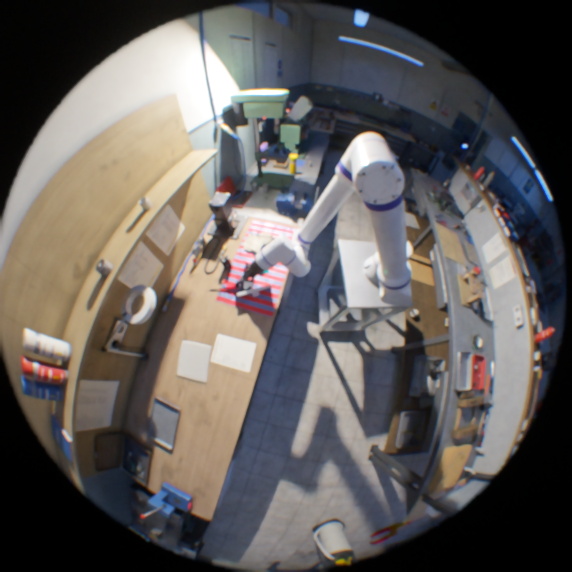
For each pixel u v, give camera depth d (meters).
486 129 1.261
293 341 1.729
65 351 0.292
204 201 1.078
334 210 0.626
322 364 1.631
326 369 1.609
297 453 1.256
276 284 0.995
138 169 0.519
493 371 0.686
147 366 0.785
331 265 1.376
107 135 0.304
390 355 1.640
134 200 0.567
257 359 0.829
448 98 1.352
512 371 0.493
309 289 1.964
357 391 1.504
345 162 0.451
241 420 0.701
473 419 0.557
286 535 0.715
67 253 0.333
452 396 0.679
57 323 0.313
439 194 1.407
